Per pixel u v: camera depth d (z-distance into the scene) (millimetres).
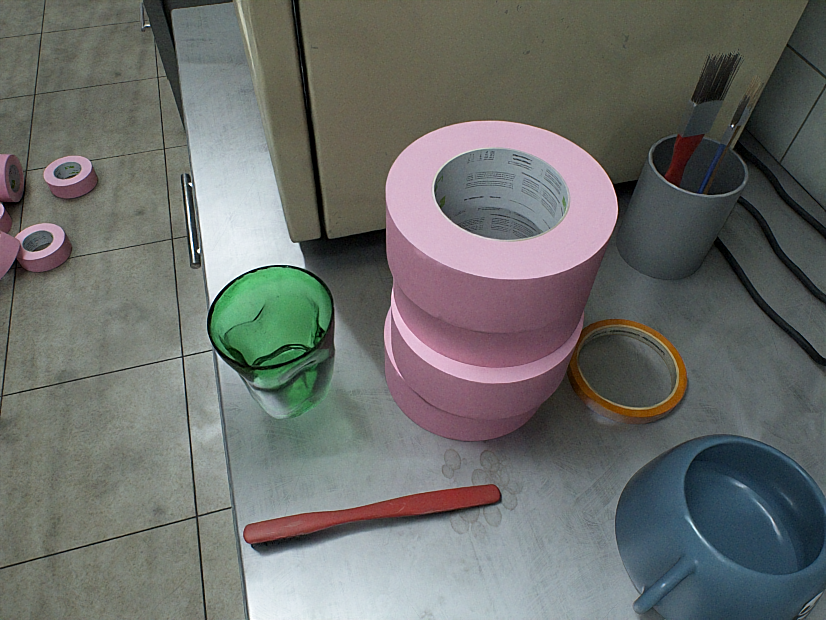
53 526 1290
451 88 489
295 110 465
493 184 415
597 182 375
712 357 533
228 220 619
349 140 499
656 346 531
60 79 2227
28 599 1206
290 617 406
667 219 533
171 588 1222
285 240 605
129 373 1510
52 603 1202
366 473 465
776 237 619
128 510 1312
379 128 498
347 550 432
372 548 433
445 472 467
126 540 1275
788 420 498
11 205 1845
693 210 517
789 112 659
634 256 582
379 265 588
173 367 1523
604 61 510
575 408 501
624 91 540
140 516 1305
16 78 2226
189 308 1631
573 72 509
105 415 1442
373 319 550
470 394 416
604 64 512
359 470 467
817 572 356
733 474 457
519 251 340
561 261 337
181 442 1406
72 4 2538
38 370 1511
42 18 2470
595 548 436
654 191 529
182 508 1317
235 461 469
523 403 431
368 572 423
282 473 464
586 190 371
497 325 360
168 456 1385
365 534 438
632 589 420
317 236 569
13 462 1371
